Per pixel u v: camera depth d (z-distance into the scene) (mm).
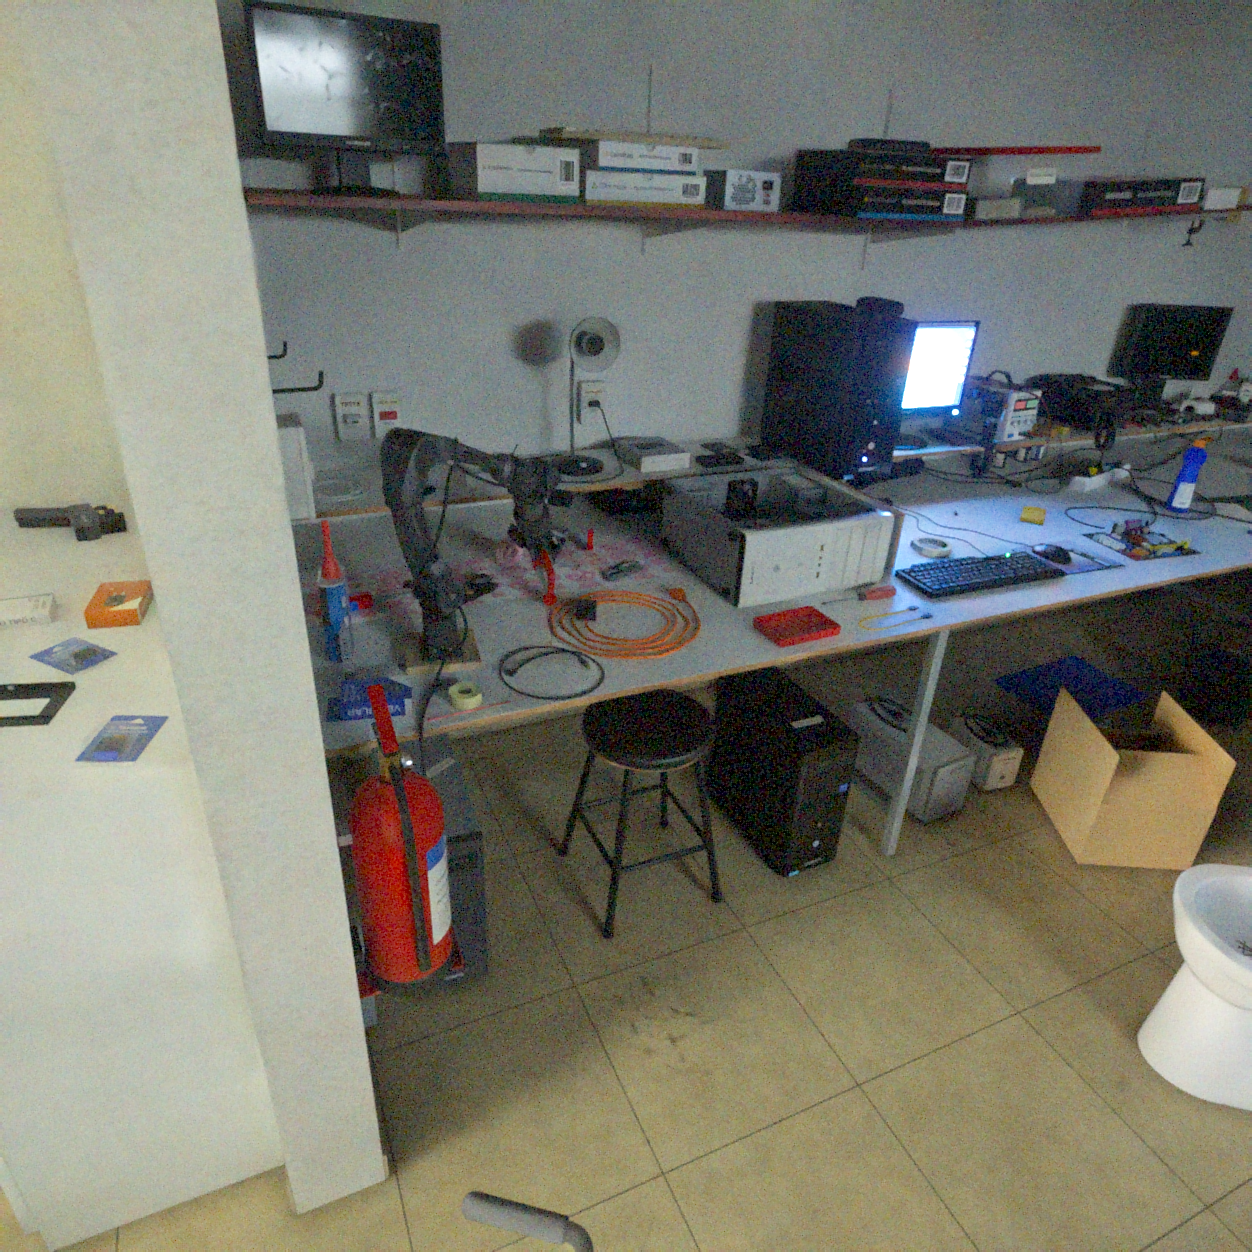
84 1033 1274
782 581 1958
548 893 2198
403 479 1448
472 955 1907
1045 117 2684
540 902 2169
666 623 1863
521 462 1677
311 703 1084
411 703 1496
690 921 2138
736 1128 1676
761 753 2260
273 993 1263
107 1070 1320
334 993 1312
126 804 1145
